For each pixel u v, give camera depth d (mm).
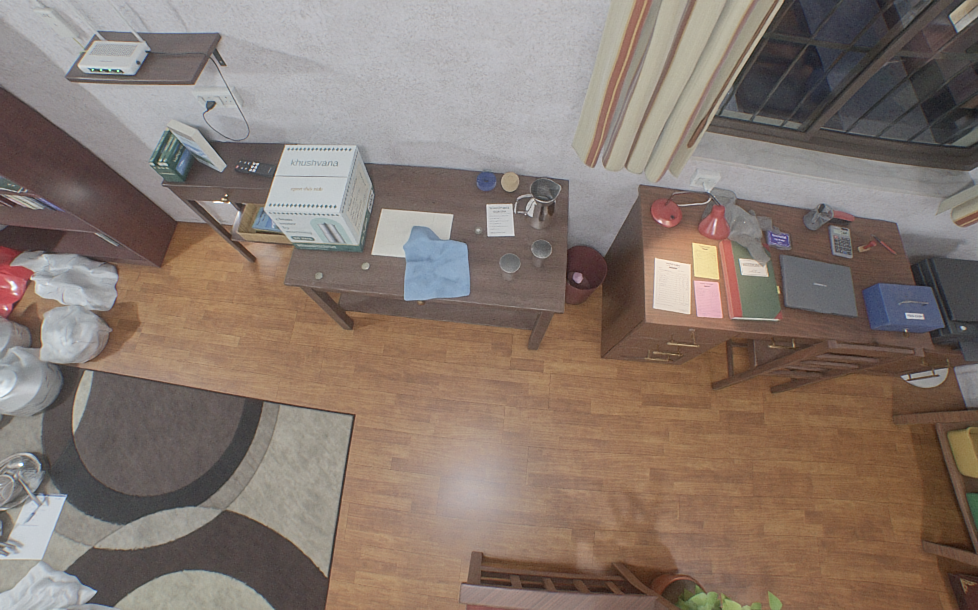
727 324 1577
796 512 1990
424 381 2249
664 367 2274
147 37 1246
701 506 2016
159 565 1887
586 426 2168
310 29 1233
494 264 1693
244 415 2164
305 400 2207
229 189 1702
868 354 1416
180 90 1502
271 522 1977
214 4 1155
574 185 1892
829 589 1860
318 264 1693
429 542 1968
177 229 2575
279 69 1393
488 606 1363
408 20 1189
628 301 1881
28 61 1418
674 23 955
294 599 1851
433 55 1308
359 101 1528
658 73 1102
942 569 1890
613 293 2161
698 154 1591
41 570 1854
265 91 1496
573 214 2116
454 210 1779
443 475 2083
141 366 2255
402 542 1967
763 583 1876
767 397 2208
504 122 1572
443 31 1218
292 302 2400
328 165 1489
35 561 1888
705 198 1777
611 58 1106
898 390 2210
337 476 2066
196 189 1730
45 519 1951
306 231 1564
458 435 2153
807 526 1964
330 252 1712
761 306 1569
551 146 1669
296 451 2105
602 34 1106
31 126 1646
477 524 2001
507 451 2126
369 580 1899
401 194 1807
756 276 1614
